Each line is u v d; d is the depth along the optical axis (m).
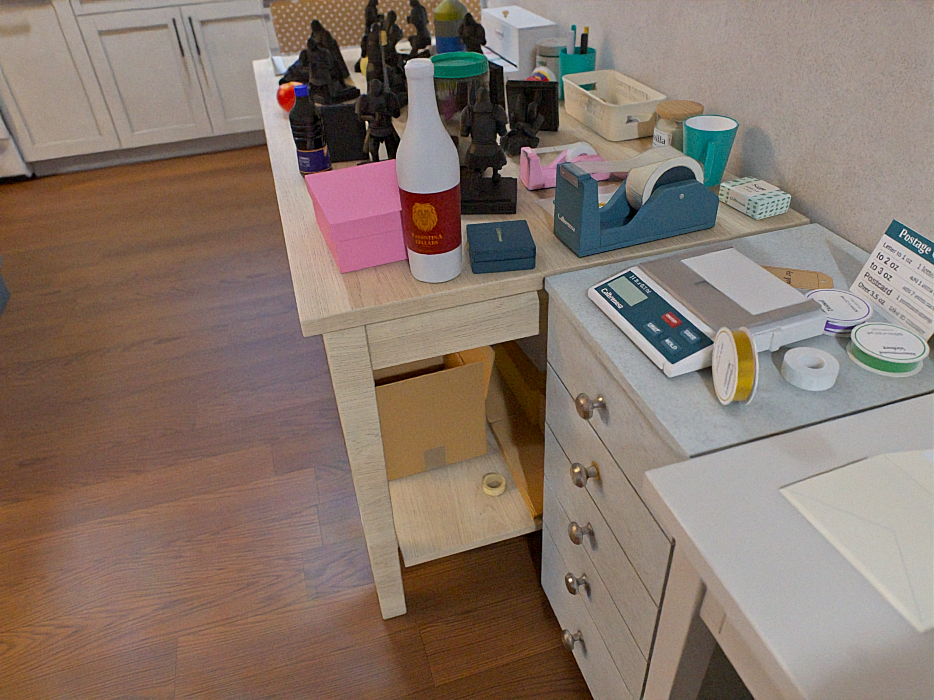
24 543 1.543
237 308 2.329
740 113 1.167
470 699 1.206
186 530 1.550
